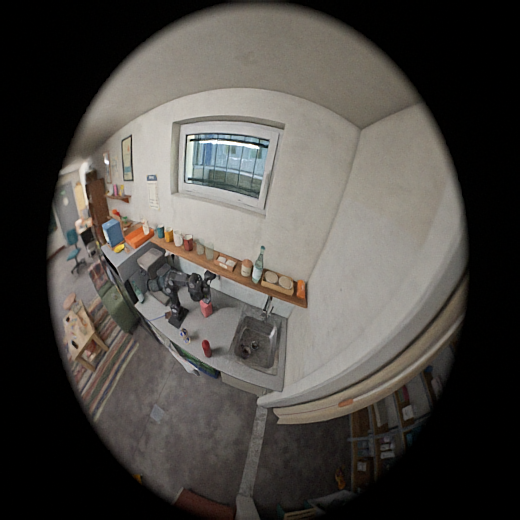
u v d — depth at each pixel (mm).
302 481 433
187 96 441
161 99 390
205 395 1073
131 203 971
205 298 819
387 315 196
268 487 407
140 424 493
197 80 318
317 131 464
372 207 328
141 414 577
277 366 801
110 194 878
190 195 889
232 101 461
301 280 858
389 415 522
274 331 1078
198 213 861
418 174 114
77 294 788
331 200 619
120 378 683
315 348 529
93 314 884
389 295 212
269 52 173
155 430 545
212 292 1164
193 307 984
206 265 823
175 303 747
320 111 402
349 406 374
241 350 993
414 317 128
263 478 488
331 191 596
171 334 750
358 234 408
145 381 863
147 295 881
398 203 201
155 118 510
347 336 343
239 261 948
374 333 223
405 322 142
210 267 820
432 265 89
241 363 768
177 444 553
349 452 575
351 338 320
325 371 373
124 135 557
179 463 409
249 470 547
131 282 718
